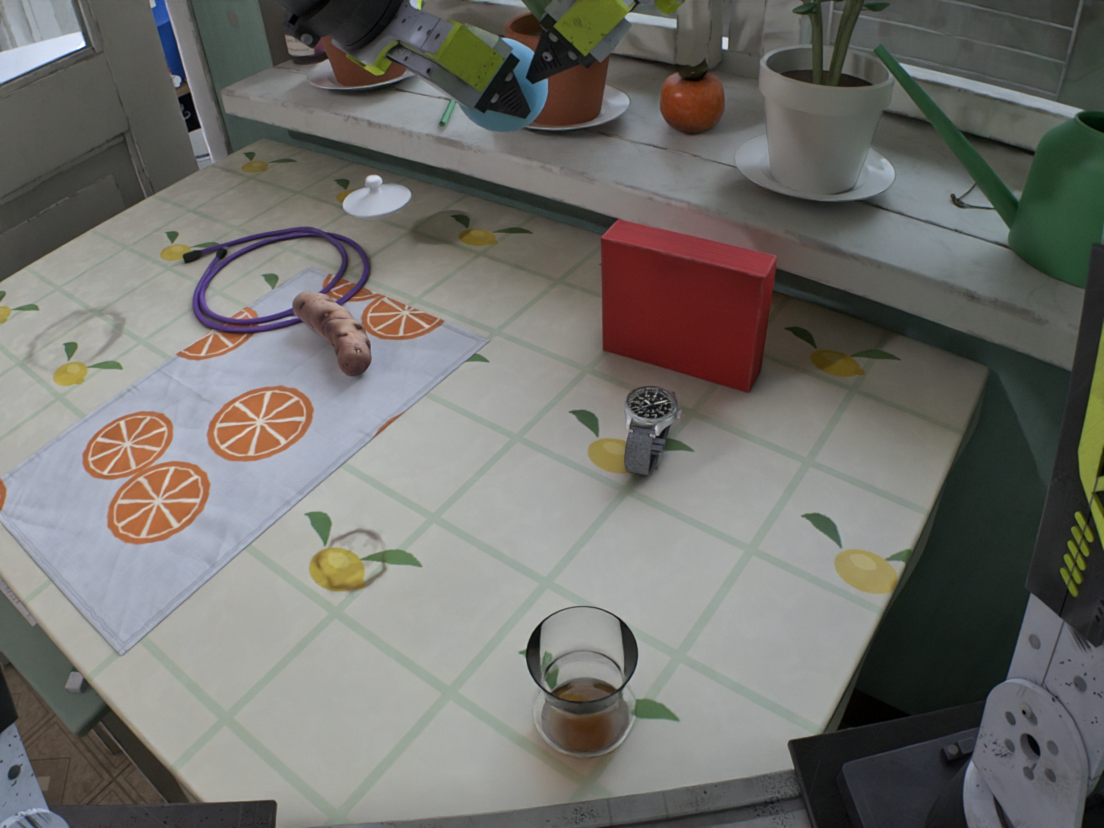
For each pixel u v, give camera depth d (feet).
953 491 2.797
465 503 2.105
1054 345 1.931
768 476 2.109
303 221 3.310
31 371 2.670
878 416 2.249
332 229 3.237
